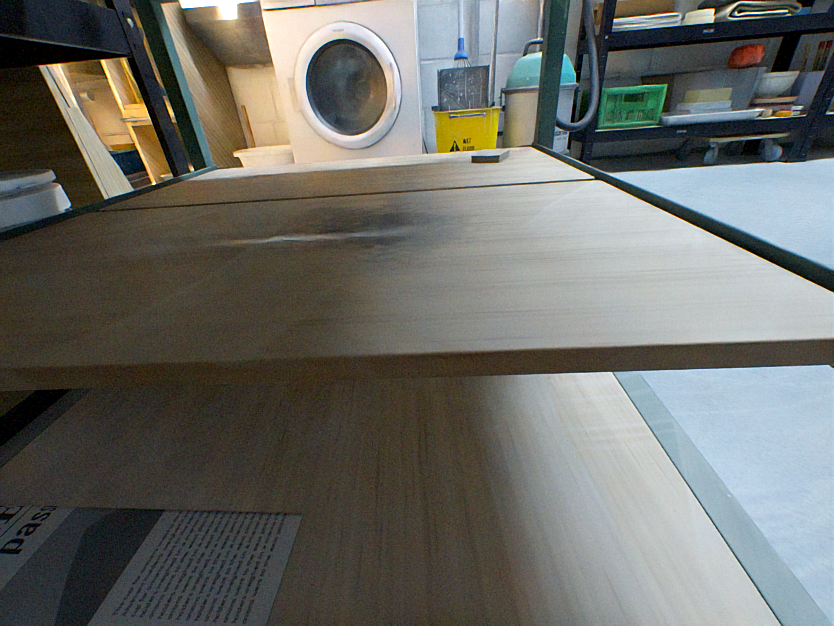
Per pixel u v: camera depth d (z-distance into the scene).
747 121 1.672
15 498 0.273
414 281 0.179
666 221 0.228
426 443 0.289
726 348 0.122
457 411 0.316
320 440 0.300
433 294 0.165
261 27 1.658
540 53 1.556
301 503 0.253
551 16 0.478
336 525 0.238
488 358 0.128
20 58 0.586
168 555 0.228
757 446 0.438
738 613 0.185
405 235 0.238
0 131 0.661
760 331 0.125
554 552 0.215
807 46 1.753
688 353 0.124
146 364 0.135
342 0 1.389
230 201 0.375
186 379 0.138
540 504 0.240
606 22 1.505
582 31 1.757
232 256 0.229
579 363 0.128
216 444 0.304
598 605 0.192
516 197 0.306
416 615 0.193
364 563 0.217
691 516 0.227
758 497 0.386
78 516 0.256
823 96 1.616
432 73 1.997
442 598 0.199
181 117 0.554
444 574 0.209
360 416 0.319
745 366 0.126
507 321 0.142
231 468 0.282
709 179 1.581
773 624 0.180
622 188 0.307
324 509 0.248
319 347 0.135
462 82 1.688
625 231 0.218
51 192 0.533
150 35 0.503
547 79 0.513
